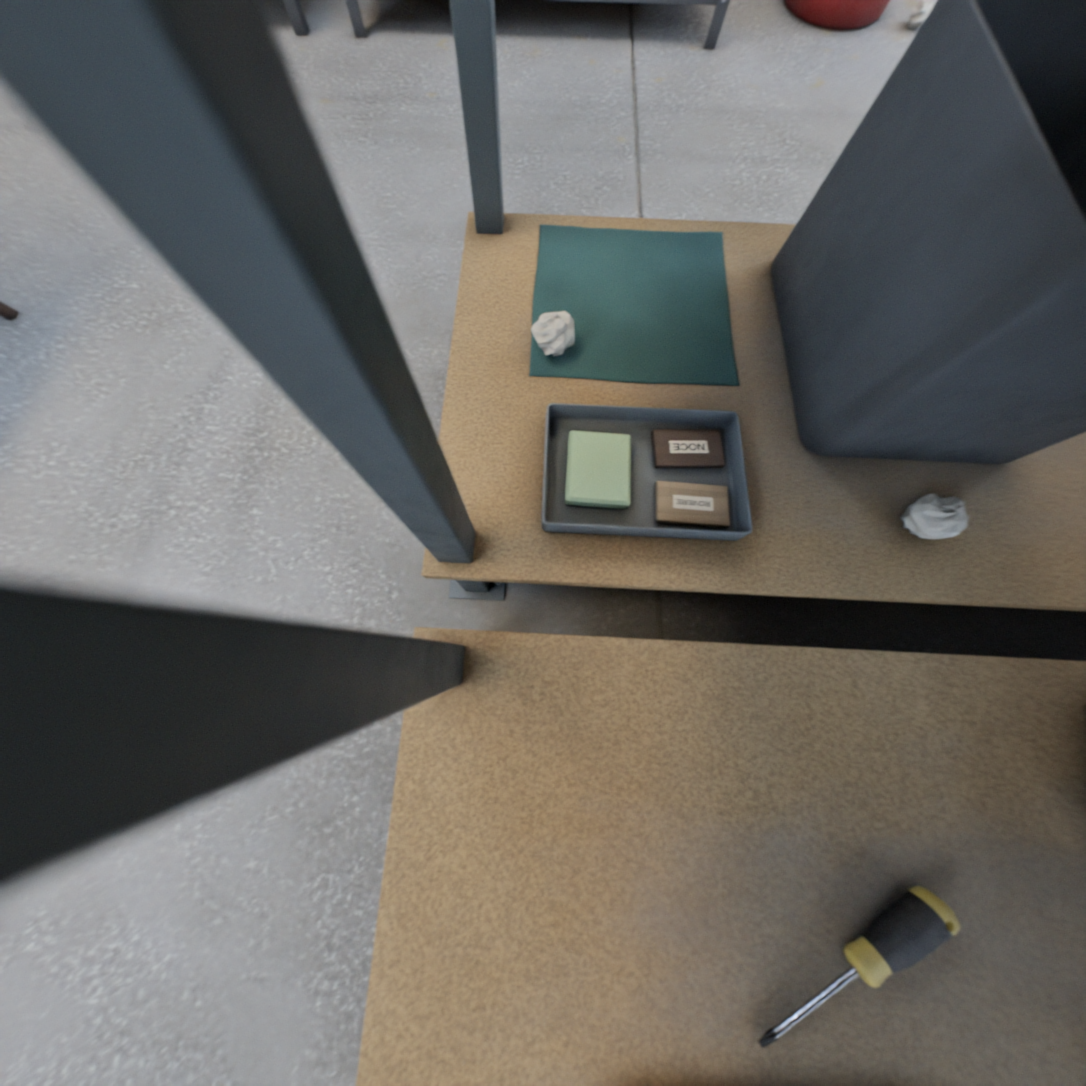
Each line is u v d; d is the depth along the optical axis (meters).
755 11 1.155
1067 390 0.353
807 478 0.479
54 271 0.860
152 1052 0.492
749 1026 0.332
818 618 0.648
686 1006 0.336
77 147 0.082
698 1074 0.323
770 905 0.356
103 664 0.060
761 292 0.563
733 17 1.146
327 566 0.672
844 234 0.433
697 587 0.440
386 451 0.202
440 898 0.357
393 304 0.836
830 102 1.035
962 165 0.313
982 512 0.467
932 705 0.405
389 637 0.186
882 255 0.383
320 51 1.094
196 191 0.089
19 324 0.818
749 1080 0.322
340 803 0.570
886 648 0.635
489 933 0.350
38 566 0.670
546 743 0.394
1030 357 0.319
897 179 0.371
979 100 0.303
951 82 0.325
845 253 0.430
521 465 0.483
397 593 0.659
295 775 0.581
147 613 0.067
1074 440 0.495
